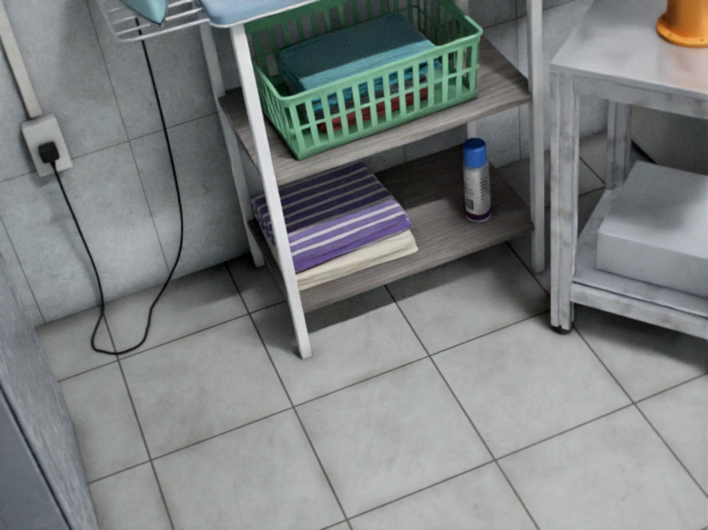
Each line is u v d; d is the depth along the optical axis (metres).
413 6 2.304
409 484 2.078
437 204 2.454
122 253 2.490
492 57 2.263
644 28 1.935
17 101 2.178
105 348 2.446
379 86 2.102
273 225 2.105
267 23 2.198
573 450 2.089
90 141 2.291
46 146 2.206
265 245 2.422
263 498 2.094
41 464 1.567
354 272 2.323
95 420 2.291
